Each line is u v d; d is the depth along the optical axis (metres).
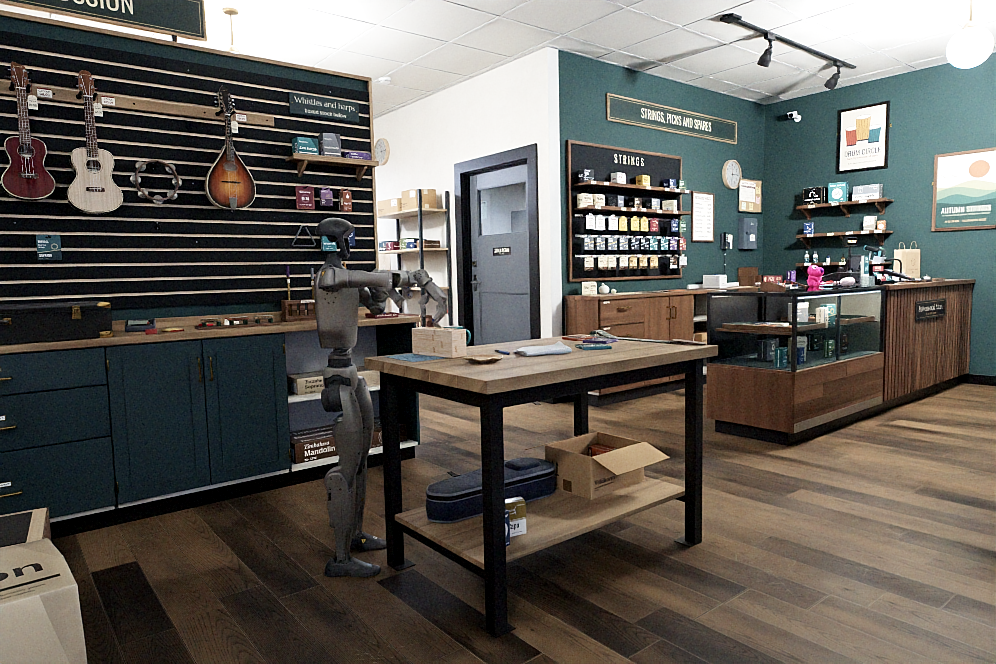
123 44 3.259
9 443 2.648
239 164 3.530
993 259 5.707
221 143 3.556
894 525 2.750
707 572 2.368
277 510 3.105
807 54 5.554
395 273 2.336
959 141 5.838
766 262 7.353
